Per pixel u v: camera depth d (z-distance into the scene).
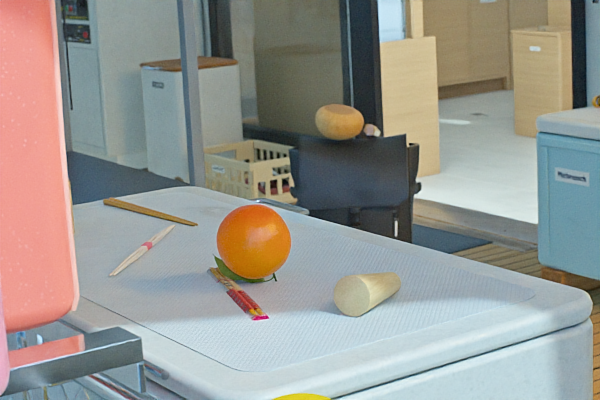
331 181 3.282
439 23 7.062
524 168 5.172
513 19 7.360
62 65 4.705
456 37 7.142
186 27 3.846
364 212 3.288
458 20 7.134
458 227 4.268
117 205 1.855
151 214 1.790
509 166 5.228
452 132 6.104
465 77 7.218
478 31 7.225
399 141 3.328
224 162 4.790
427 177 5.100
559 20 5.949
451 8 7.095
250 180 4.662
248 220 1.395
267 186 4.704
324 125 3.290
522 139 5.821
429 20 7.020
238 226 1.394
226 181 4.802
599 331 3.147
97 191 3.999
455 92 7.231
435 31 7.054
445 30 7.092
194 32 3.863
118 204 1.854
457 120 6.446
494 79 7.380
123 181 4.134
